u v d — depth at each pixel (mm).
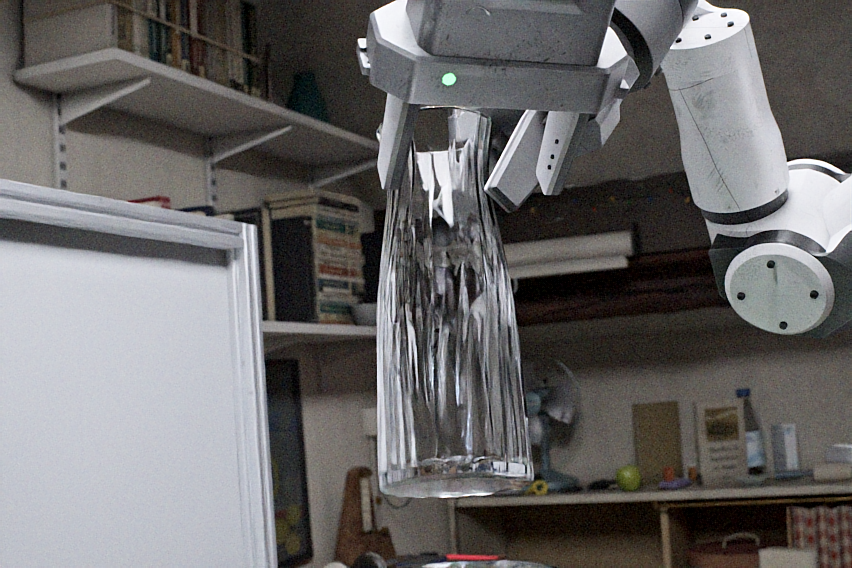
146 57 2031
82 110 2087
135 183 2314
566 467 3890
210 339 1461
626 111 2780
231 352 1501
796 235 840
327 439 2940
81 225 1237
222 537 1447
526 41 535
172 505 1360
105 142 2237
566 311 3231
